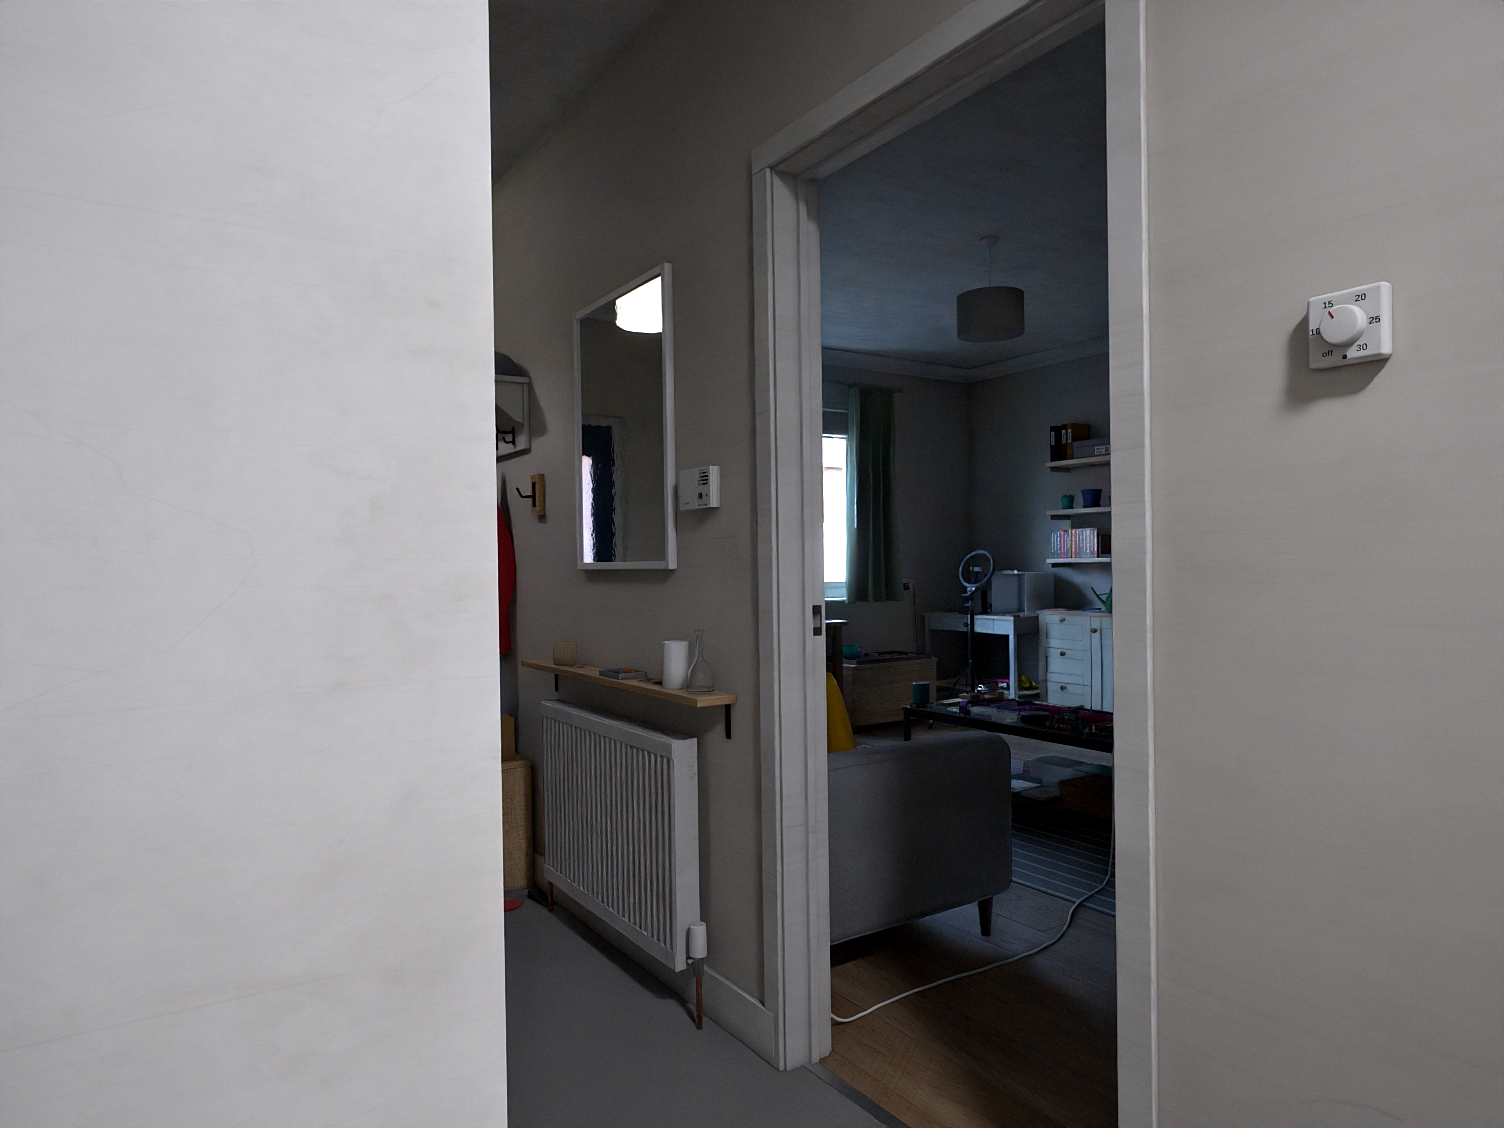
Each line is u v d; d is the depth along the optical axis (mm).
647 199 2579
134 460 235
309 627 258
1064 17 1514
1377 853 1100
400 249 271
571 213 3009
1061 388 6639
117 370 234
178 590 241
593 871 2712
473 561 283
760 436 2119
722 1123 1908
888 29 1768
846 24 1869
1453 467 1031
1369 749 1105
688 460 2417
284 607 254
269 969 252
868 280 4929
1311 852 1161
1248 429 1217
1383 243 1084
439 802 277
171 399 240
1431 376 1047
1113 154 1359
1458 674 1030
